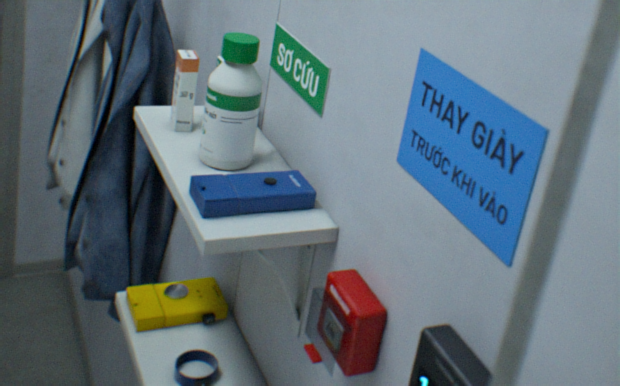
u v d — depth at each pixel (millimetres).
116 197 1611
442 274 790
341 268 988
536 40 666
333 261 1008
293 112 1124
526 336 374
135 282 1696
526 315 374
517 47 687
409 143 842
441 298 791
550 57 650
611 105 327
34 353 2664
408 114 844
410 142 840
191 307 1304
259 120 1244
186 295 1329
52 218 3007
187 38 1605
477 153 736
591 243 335
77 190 1684
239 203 969
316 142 1055
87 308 2634
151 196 1702
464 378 703
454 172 768
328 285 929
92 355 2539
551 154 649
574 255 345
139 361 1204
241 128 1062
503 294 705
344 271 939
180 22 1652
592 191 336
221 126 1056
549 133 651
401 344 860
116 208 1616
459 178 761
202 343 1265
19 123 2811
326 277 1026
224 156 1070
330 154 1017
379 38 903
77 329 2790
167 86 1606
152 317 1265
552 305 358
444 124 784
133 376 2019
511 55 694
